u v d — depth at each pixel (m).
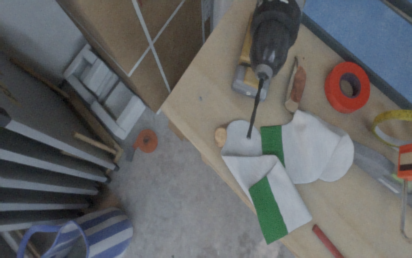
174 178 1.146
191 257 1.068
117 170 1.104
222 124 0.400
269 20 0.214
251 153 0.385
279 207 0.364
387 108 0.396
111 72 1.214
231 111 0.404
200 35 1.124
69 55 1.188
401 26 0.409
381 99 0.400
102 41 0.646
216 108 0.406
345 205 0.366
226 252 1.068
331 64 0.416
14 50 0.942
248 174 0.375
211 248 1.074
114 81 1.242
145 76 0.868
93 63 1.117
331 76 0.390
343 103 0.380
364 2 0.422
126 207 1.124
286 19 0.207
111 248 0.878
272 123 0.397
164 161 1.165
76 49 1.206
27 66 0.926
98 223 0.843
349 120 0.394
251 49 0.223
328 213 0.364
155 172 1.155
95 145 0.935
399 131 0.387
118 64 0.771
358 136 0.388
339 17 0.417
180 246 1.080
